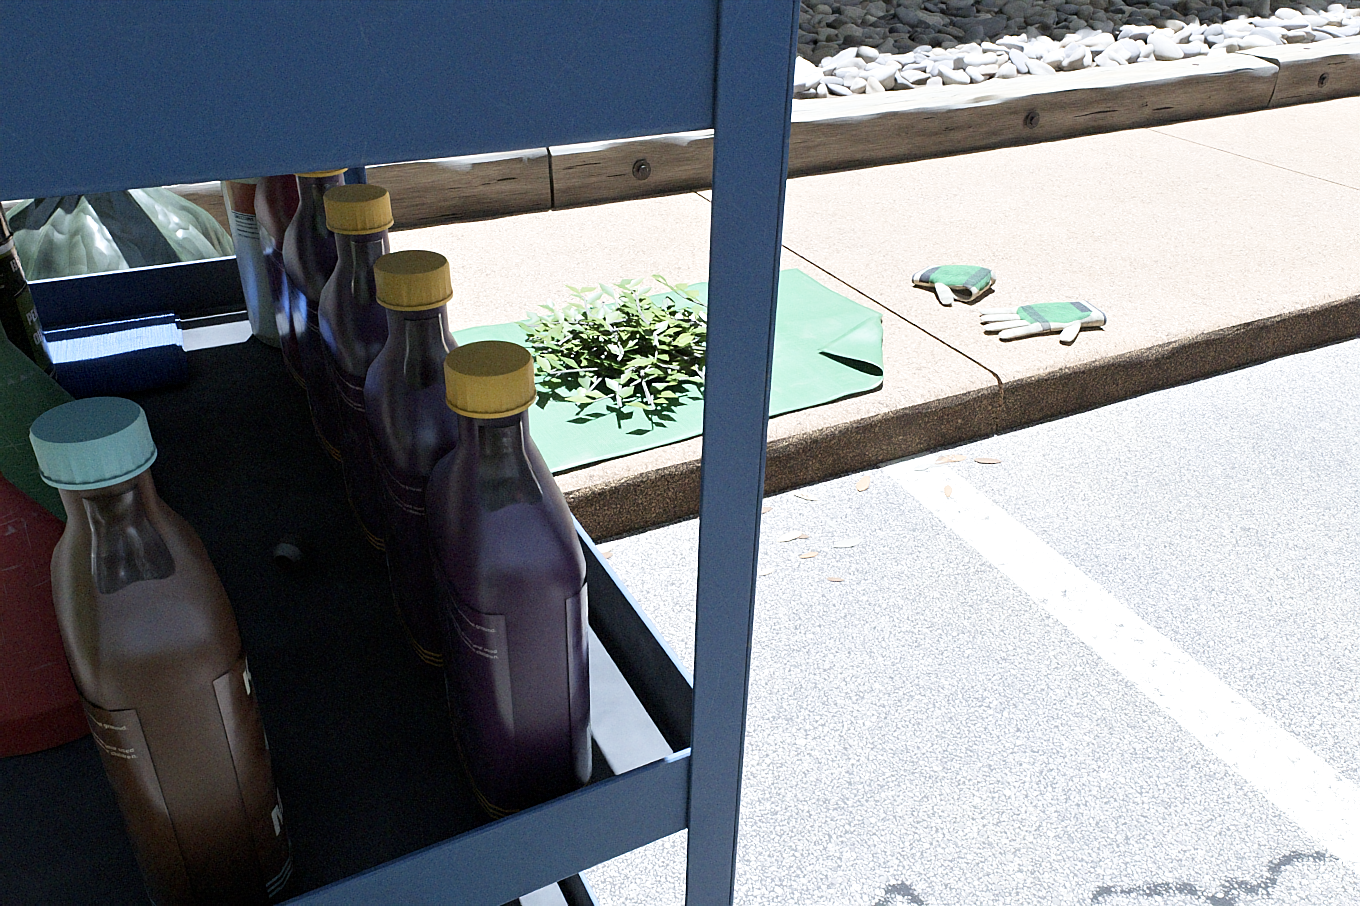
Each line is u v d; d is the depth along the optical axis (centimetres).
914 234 238.3
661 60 33.2
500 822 46.3
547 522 44.5
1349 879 107.5
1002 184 271.7
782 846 108.5
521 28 30.8
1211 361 201.9
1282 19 397.2
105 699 38.7
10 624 54.5
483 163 236.5
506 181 241.5
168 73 27.3
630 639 60.7
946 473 170.7
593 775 55.1
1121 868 107.5
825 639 135.7
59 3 25.7
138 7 26.4
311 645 63.1
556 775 49.7
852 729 122.5
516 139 32.2
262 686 60.2
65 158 27.2
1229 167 287.7
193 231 127.1
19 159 26.8
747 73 34.4
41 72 26.1
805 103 284.1
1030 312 197.0
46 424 38.3
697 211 248.9
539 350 182.6
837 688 128.2
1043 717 125.0
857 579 146.5
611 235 233.6
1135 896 104.9
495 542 43.6
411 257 53.2
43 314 97.3
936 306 203.6
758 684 128.4
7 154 26.6
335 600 66.7
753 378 40.5
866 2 408.1
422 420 52.5
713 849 53.9
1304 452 179.0
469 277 210.9
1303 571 150.7
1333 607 144.0
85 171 27.5
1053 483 168.9
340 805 53.2
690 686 53.9
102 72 26.7
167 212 126.0
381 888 44.7
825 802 113.4
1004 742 121.5
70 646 39.5
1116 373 190.8
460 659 47.3
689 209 250.0
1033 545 154.4
